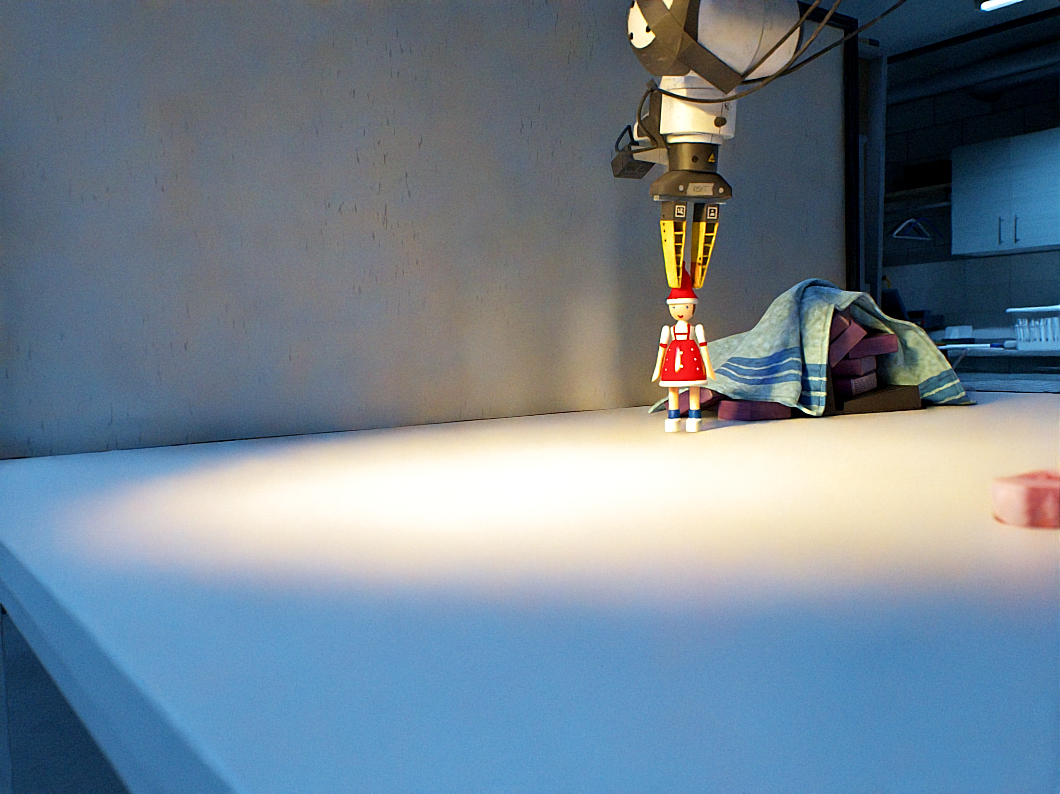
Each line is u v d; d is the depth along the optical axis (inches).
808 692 11.18
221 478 31.73
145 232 42.87
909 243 256.78
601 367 59.07
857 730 10.07
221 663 12.83
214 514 24.69
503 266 54.68
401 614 14.94
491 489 27.62
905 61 233.29
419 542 20.41
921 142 252.21
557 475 30.16
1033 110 228.19
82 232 41.35
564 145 57.36
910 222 245.59
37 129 40.32
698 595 15.56
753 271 67.74
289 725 10.64
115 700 13.32
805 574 16.73
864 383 52.09
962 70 220.53
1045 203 214.17
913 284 256.31
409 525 22.39
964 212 229.73
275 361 46.97
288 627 14.41
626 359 60.32
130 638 14.08
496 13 53.92
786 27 36.91
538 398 56.64
